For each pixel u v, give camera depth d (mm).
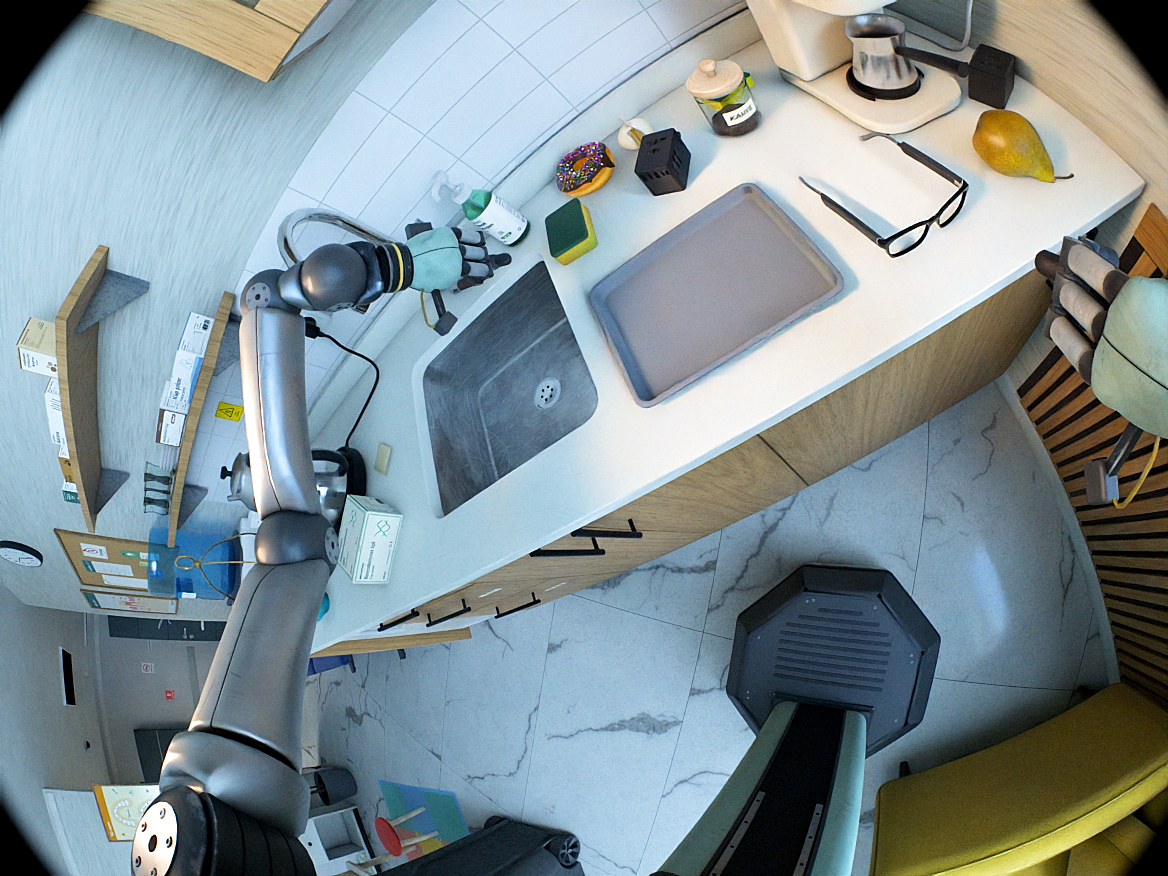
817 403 518
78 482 559
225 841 114
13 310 289
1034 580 717
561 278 596
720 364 416
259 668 243
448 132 536
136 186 338
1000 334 511
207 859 97
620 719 1360
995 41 202
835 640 826
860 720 701
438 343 775
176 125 305
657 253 497
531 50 445
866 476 1064
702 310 453
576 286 575
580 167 593
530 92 513
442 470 759
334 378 919
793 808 433
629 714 1345
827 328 372
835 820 387
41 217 230
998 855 275
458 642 1897
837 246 372
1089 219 191
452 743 1829
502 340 831
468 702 1802
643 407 460
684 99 524
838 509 1098
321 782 2281
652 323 488
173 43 192
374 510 690
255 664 243
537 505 546
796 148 408
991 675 735
